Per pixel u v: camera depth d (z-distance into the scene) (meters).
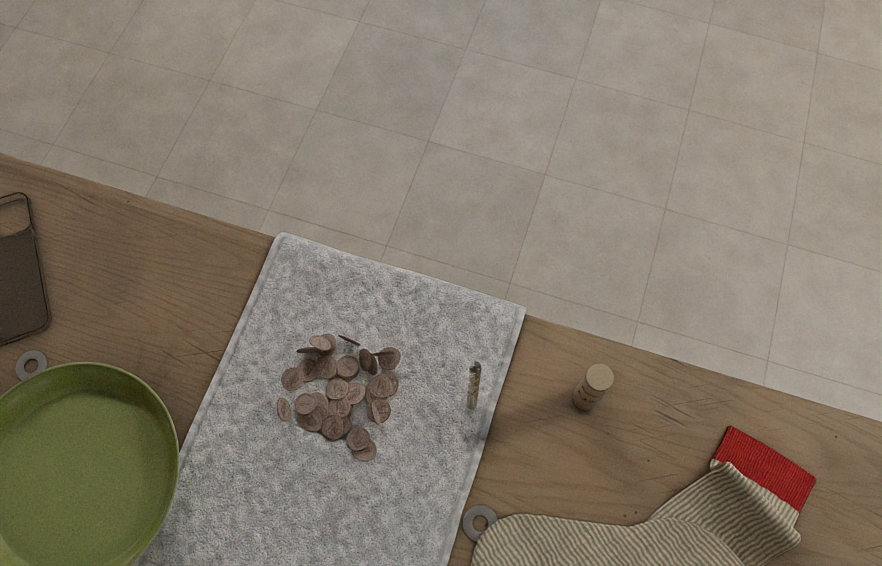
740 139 1.870
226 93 1.906
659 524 0.647
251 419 0.683
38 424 0.676
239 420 0.682
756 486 0.664
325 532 0.646
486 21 2.004
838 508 0.661
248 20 1.998
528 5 2.027
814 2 2.047
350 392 0.690
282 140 1.853
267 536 0.644
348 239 1.751
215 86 1.914
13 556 0.628
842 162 1.848
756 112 1.902
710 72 1.948
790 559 0.644
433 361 0.706
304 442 0.676
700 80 1.938
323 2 2.024
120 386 0.684
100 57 1.948
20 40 1.970
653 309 1.693
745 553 0.642
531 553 0.641
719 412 0.694
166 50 1.958
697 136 1.871
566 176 1.823
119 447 0.668
